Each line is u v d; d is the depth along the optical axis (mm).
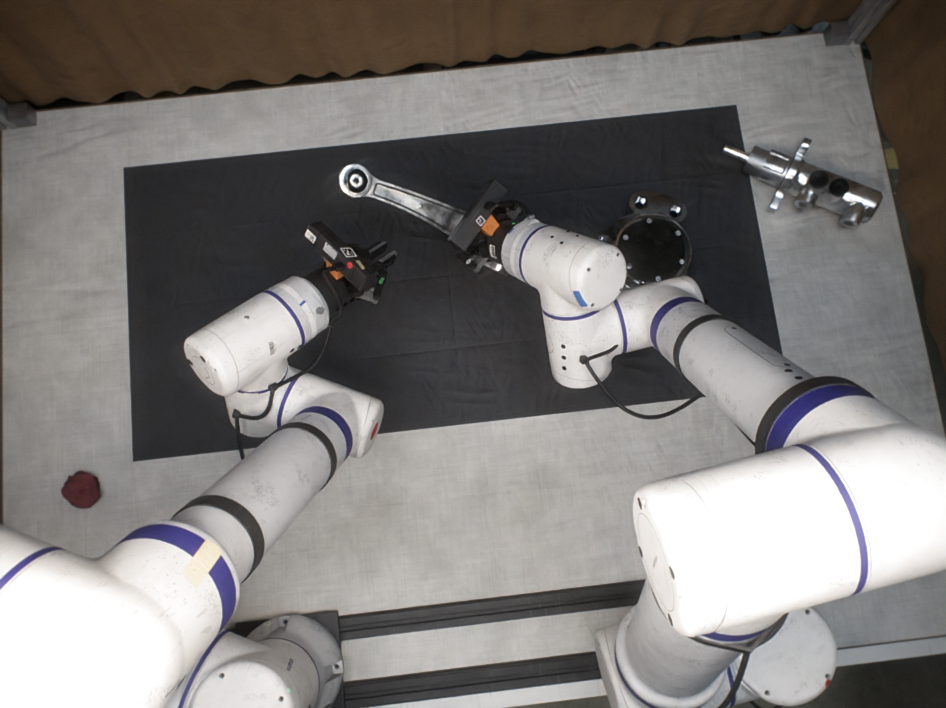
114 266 1493
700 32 1571
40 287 1484
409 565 1397
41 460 1425
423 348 1467
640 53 1582
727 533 562
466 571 1396
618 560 1401
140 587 587
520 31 1490
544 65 1575
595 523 1413
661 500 590
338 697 1312
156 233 1504
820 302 1491
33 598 544
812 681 1053
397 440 1437
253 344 992
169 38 1394
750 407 786
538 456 1434
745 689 1068
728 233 1513
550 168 1534
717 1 1471
